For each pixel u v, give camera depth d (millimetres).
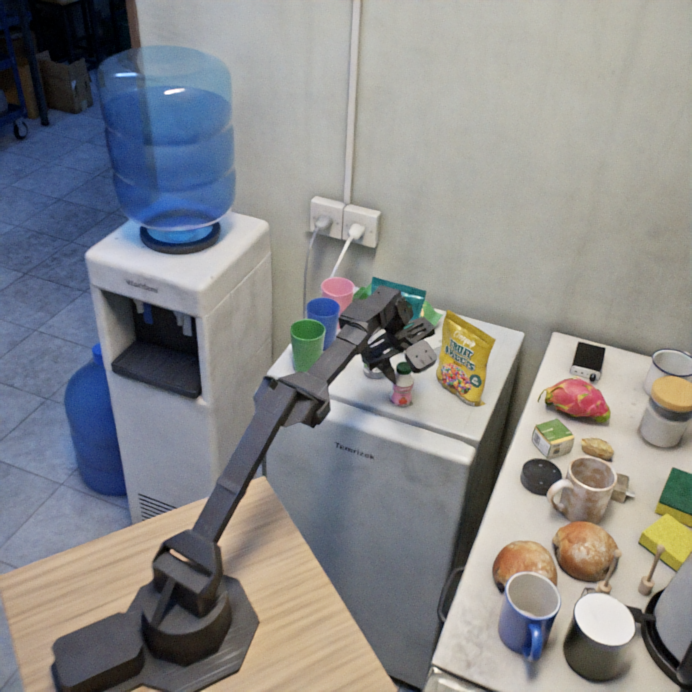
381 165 1827
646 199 1636
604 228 1703
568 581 1328
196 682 1193
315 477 1744
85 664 1161
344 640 1264
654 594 1291
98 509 2489
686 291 1710
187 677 1198
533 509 1445
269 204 2012
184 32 1842
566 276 1798
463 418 1630
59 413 2815
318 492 1768
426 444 1572
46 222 3833
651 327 1787
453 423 1617
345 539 1821
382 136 1787
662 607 1221
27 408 2829
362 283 2033
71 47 4842
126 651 1178
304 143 1876
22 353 3063
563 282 1809
